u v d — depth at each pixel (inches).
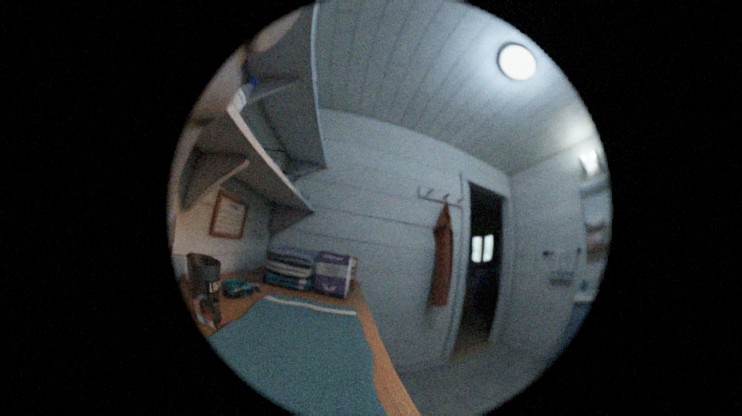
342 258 25.47
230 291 10.63
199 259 7.88
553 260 38.45
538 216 50.05
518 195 62.79
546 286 37.99
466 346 49.82
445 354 39.57
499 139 48.03
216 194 13.48
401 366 35.44
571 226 32.75
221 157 9.57
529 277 47.86
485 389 19.55
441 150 56.93
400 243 44.25
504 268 59.36
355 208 42.54
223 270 15.42
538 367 16.35
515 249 59.55
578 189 29.98
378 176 46.53
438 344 40.53
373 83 36.25
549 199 44.96
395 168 48.92
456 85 32.36
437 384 27.73
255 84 9.17
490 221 191.66
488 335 56.37
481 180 59.61
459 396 19.96
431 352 39.20
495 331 50.32
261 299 14.02
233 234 18.35
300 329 11.41
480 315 85.63
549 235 42.99
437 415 13.48
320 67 29.67
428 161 53.55
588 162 23.07
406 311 40.41
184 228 7.03
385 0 10.15
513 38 10.64
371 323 16.81
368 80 35.24
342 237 39.95
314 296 21.89
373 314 37.70
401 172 49.25
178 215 5.79
